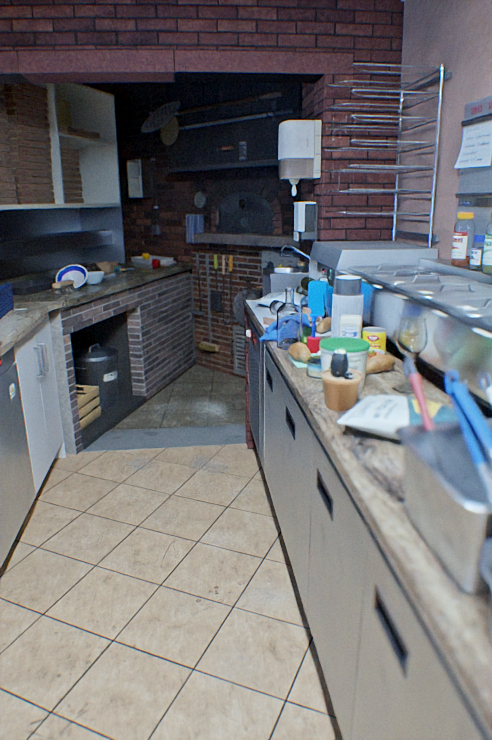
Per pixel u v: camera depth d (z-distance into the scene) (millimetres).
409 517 863
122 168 4928
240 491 2708
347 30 2587
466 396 877
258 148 3496
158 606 1923
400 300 1651
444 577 739
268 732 1442
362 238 2907
